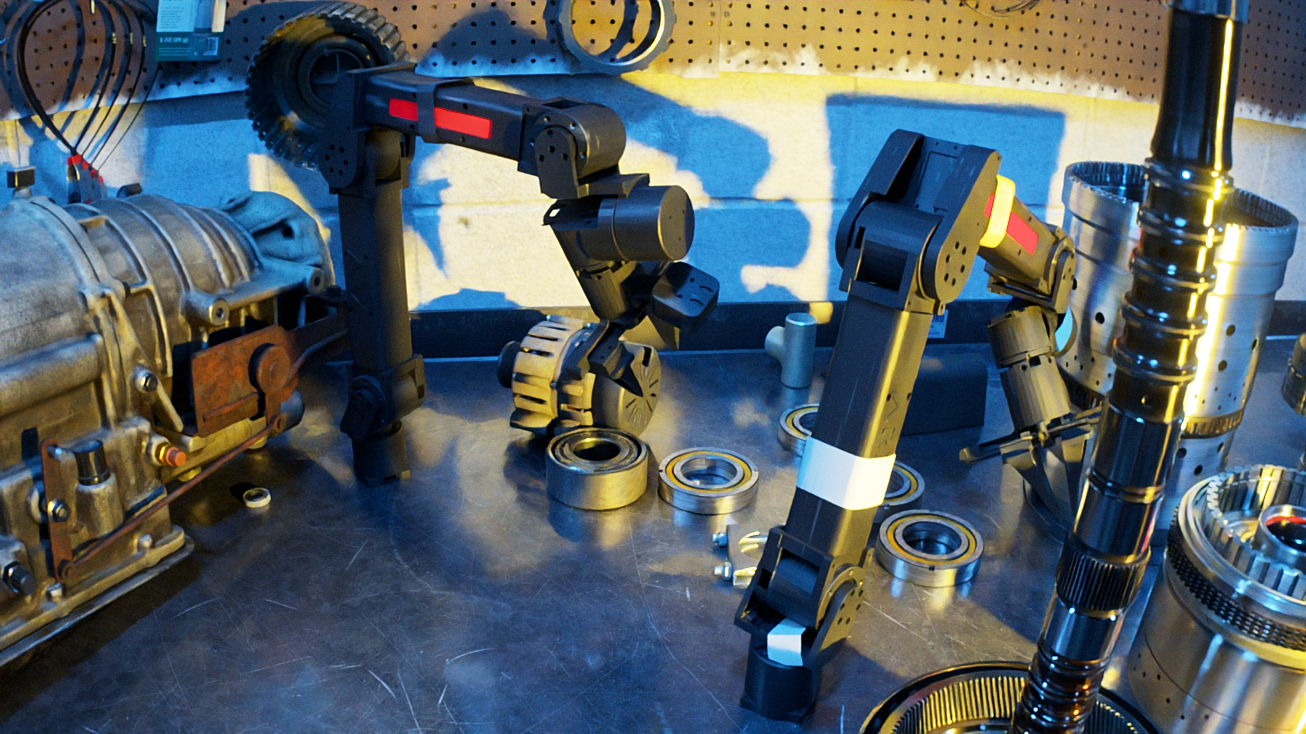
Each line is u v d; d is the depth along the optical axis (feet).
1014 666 2.090
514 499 3.394
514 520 3.269
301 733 2.272
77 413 2.444
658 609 2.833
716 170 4.327
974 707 2.068
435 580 2.935
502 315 4.450
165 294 2.840
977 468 3.617
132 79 3.735
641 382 3.662
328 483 3.449
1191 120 1.179
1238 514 2.419
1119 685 2.421
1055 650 1.566
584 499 3.321
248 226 3.492
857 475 2.206
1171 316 1.287
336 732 2.289
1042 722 1.615
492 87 4.069
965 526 3.110
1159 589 2.334
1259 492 2.410
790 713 2.369
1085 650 1.525
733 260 4.511
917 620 2.764
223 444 3.182
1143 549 1.447
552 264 4.421
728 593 2.908
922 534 3.161
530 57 3.938
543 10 3.863
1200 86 1.154
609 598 2.879
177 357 2.888
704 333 4.596
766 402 4.147
